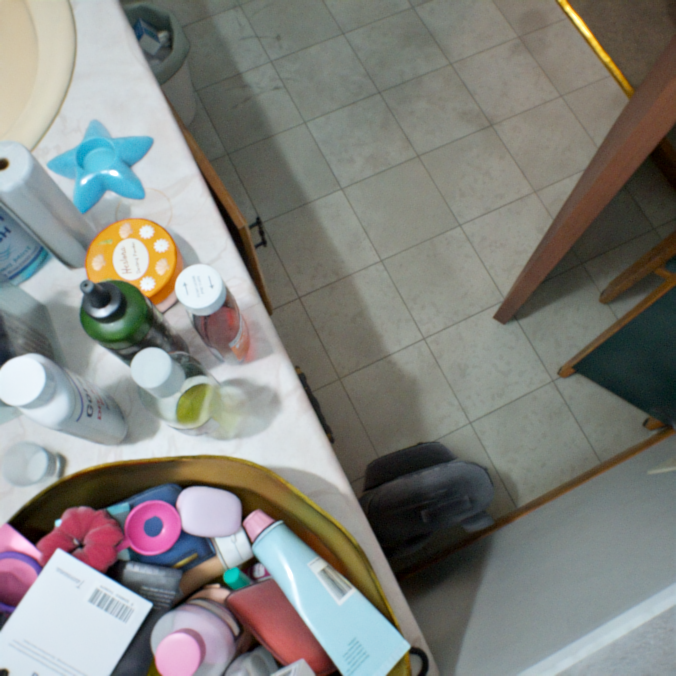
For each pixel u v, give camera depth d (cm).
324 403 143.1
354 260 153.6
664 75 82.9
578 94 168.6
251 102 167.1
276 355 63.6
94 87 73.1
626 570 58.7
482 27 175.1
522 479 138.3
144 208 68.4
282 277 152.1
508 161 162.2
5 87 88.3
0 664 39.5
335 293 151.0
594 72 170.8
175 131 71.6
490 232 156.1
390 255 154.0
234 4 177.0
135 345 49.3
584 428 141.7
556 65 171.4
